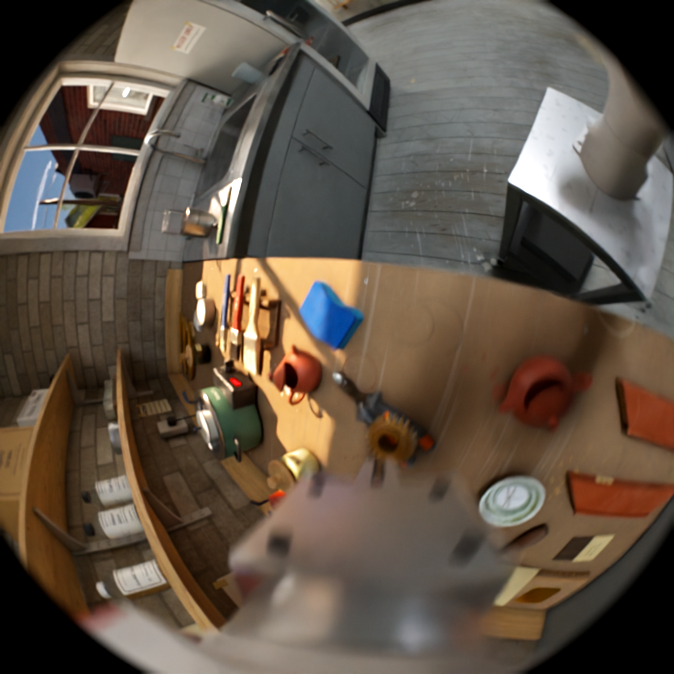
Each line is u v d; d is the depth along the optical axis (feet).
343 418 1.206
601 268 1.638
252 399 1.690
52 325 1.446
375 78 2.779
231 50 1.242
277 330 1.495
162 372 3.252
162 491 1.289
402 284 0.953
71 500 0.547
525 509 0.535
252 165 1.832
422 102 3.002
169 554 0.532
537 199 0.837
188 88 1.755
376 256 4.208
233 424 1.515
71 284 1.651
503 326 0.697
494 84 1.849
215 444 1.719
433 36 1.981
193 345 2.808
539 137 0.670
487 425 0.736
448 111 2.733
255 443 1.703
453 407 0.833
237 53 1.344
